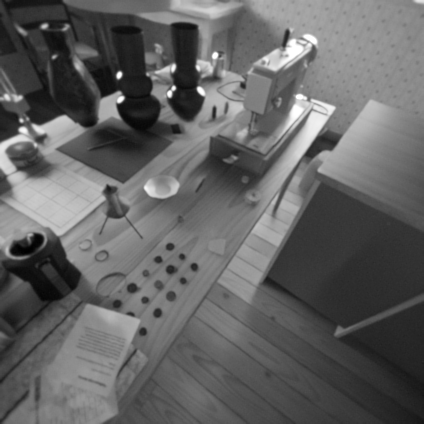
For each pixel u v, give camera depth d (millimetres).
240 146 745
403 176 684
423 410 1020
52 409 378
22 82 2410
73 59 718
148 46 2804
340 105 2082
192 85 855
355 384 1063
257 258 1431
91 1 389
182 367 1058
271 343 1146
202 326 1170
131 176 728
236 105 1063
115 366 419
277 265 1137
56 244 423
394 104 1869
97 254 558
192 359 1080
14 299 483
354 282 889
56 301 482
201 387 1017
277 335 1168
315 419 977
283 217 1649
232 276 1347
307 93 2168
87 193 671
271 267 1181
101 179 714
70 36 694
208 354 1096
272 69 615
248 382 1040
